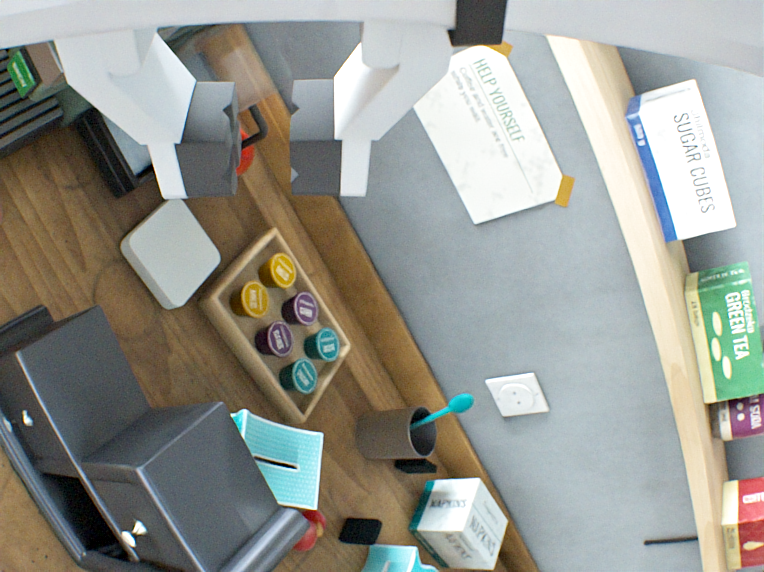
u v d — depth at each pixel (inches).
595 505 37.42
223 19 2.82
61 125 20.90
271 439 22.28
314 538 26.23
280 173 31.89
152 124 3.74
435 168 28.67
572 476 36.68
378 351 36.43
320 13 2.84
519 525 41.73
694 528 35.08
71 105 19.92
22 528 17.16
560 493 38.03
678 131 17.50
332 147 4.12
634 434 32.74
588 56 15.39
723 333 21.56
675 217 18.96
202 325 26.34
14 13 2.47
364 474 33.41
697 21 2.83
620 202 16.98
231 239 28.79
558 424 34.64
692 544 36.02
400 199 30.44
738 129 21.50
